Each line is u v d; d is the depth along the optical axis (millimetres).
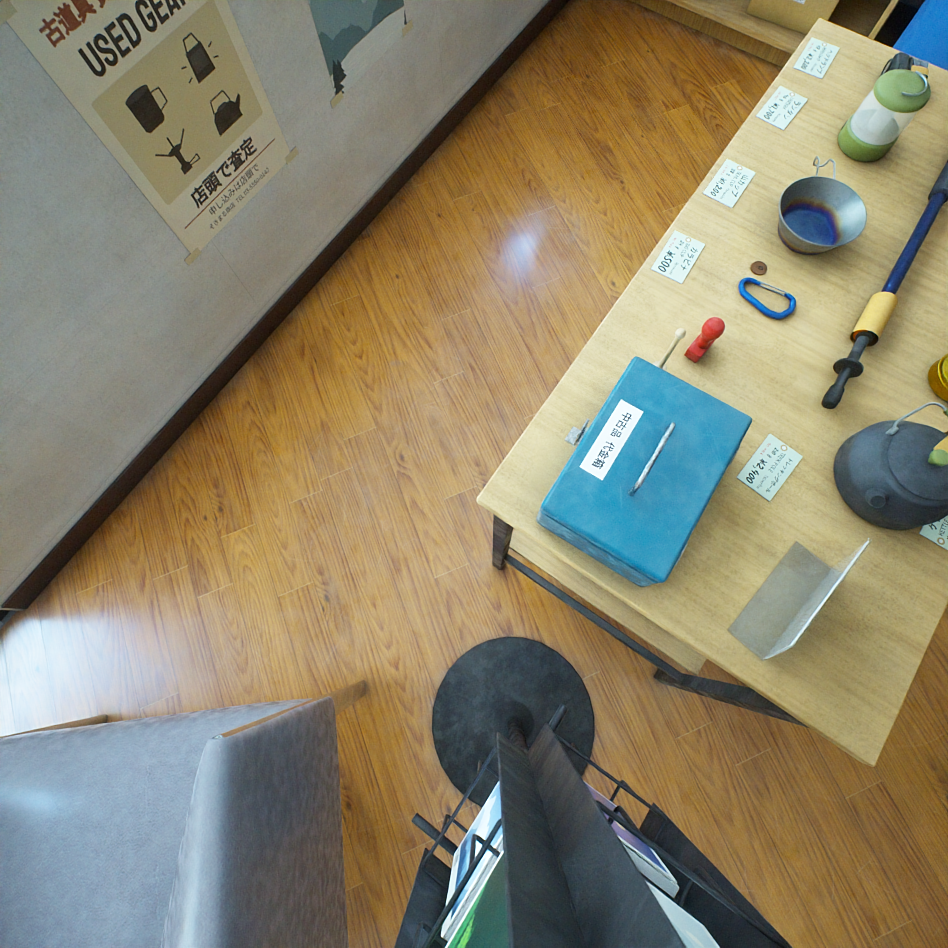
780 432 684
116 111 913
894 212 775
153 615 1347
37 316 992
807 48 868
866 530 646
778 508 657
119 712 1284
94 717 1242
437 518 1400
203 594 1358
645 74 1820
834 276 748
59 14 781
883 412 689
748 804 1197
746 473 669
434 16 1420
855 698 594
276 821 676
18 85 787
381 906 1159
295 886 702
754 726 1242
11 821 792
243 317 1444
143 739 862
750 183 796
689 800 1202
